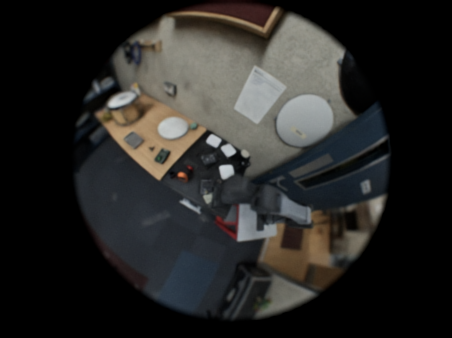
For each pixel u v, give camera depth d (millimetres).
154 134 586
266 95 441
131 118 499
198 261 855
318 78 255
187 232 1012
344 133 257
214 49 324
